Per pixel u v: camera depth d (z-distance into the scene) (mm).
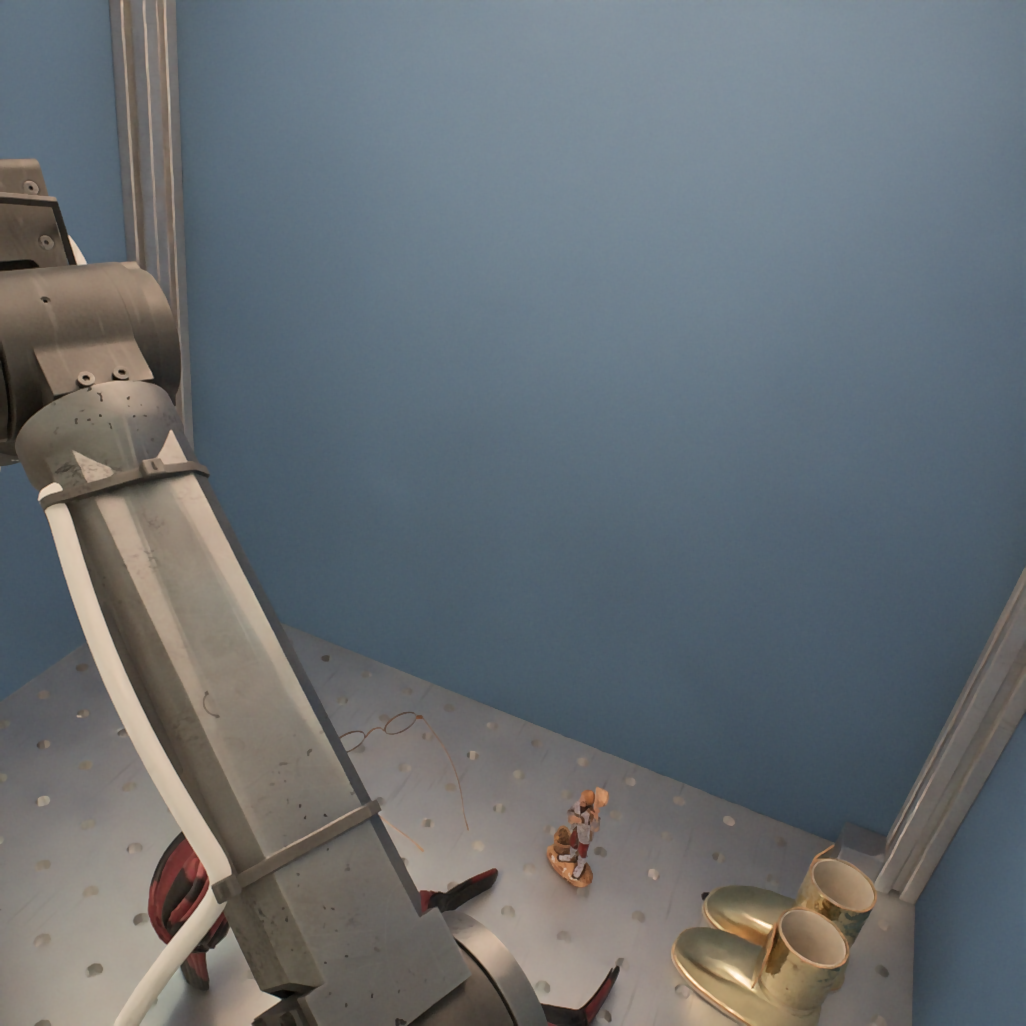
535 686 955
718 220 684
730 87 642
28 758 843
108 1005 658
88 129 784
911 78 597
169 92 805
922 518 720
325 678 996
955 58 583
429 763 910
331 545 983
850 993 750
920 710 793
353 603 1007
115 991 667
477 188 747
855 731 828
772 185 659
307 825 273
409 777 890
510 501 867
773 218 668
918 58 590
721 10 623
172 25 783
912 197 627
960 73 585
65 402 294
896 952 791
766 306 697
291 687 291
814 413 718
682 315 726
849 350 687
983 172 604
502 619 933
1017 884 614
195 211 865
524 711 977
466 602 943
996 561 712
